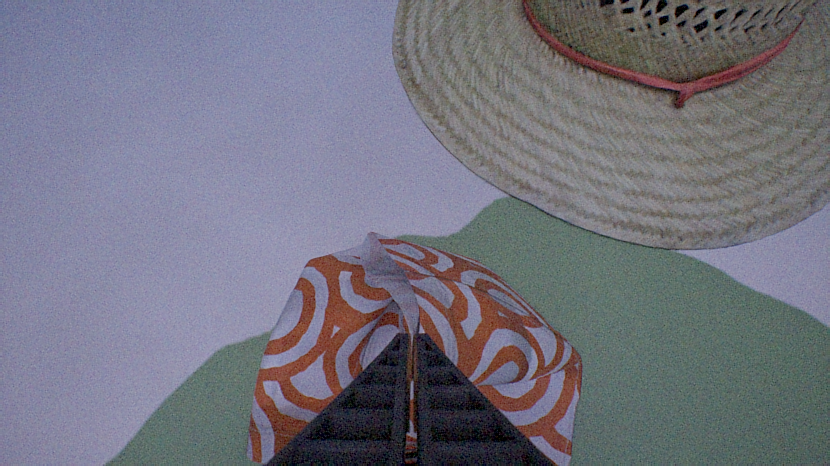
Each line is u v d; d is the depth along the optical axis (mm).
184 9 398
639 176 319
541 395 284
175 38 386
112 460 270
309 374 279
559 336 262
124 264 314
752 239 323
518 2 355
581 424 281
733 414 284
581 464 273
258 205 331
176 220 326
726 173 320
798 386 291
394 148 350
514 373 220
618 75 314
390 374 126
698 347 299
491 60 350
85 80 369
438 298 200
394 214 330
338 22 395
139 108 360
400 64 375
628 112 320
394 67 378
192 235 322
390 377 126
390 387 113
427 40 372
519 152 334
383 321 288
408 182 340
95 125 354
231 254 318
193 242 320
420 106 360
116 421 278
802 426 282
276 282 311
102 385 286
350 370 280
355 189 337
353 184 339
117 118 357
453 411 100
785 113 329
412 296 194
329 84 371
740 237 322
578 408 284
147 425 278
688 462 274
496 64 348
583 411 284
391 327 292
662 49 292
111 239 321
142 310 303
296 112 361
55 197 332
